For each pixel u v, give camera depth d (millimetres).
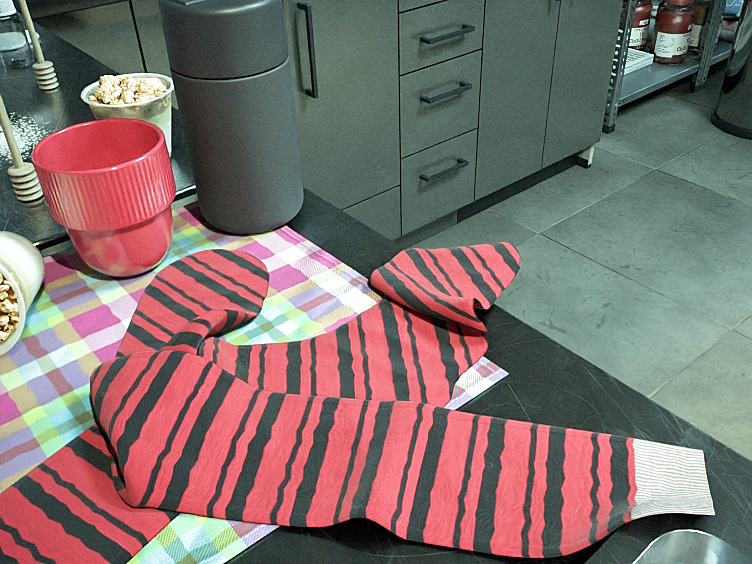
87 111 739
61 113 737
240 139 482
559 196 2325
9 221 563
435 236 2153
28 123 718
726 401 1577
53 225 557
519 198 2322
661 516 305
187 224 551
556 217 2220
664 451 358
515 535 321
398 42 1661
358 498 329
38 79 819
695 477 344
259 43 455
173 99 1363
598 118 2337
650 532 299
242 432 365
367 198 1821
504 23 1857
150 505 335
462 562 314
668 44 2868
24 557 319
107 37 1237
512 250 506
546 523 326
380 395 393
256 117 478
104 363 392
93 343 439
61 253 522
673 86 3049
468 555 317
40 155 456
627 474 347
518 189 2336
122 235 459
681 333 1764
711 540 298
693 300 1867
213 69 454
